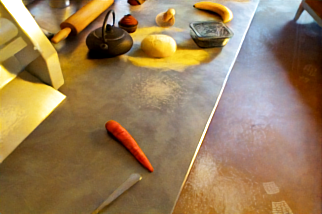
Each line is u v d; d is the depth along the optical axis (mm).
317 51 2615
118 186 596
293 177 1644
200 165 1658
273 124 1929
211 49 981
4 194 566
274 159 1725
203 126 731
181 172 631
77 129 695
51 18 1051
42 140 665
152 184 605
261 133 1864
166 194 591
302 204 1528
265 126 1911
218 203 1499
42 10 1087
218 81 862
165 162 646
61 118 716
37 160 626
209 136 1816
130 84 824
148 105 770
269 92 2160
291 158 1739
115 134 669
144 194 588
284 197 1550
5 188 575
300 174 1662
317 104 2103
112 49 875
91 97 776
